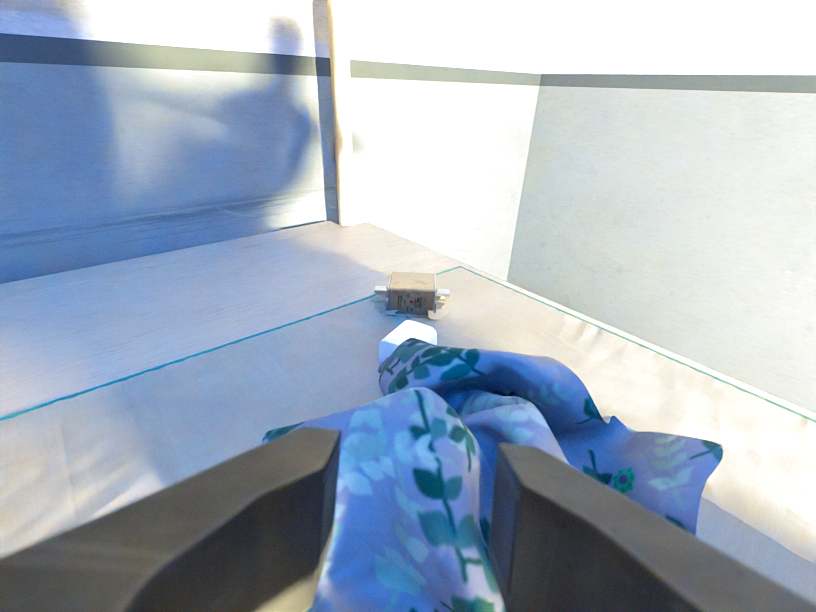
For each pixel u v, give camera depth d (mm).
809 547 216
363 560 188
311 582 71
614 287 959
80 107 457
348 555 189
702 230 791
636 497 222
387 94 703
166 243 569
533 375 236
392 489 178
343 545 188
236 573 56
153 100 497
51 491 232
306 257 554
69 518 217
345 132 617
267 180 626
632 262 910
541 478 73
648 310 915
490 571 165
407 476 173
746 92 685
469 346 374
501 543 80
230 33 522
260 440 269
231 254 555
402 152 772
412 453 177
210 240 606
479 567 159
